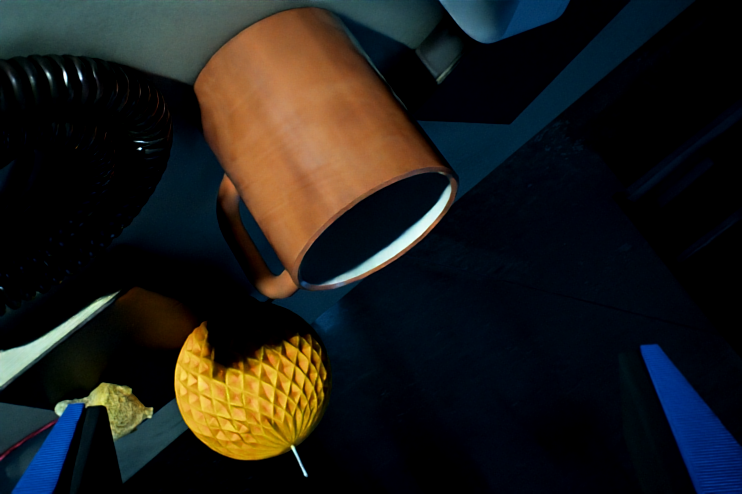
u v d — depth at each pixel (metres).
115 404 0.747
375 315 3.283
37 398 0.736
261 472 3.785
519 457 5.353
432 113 0.713
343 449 4.025
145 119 0.577
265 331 0.745
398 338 3.503
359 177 0.562
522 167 3.028
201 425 0.751
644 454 0.121
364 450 4.149
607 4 0.719
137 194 0.624
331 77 0.587
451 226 3.086
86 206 0.608
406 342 3.561
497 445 5.003
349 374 3.524
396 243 0.631
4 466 0.842
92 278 0.704
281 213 0.578
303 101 0.581
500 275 3.529
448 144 0.811
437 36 0.685
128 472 0.963
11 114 0.540
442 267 3.263
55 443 0.127
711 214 3.469
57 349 0.702
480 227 3.185
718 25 2.967
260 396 0.733
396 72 0.703
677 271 3.096
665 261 3.112
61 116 0.556
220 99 0.599
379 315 3.297
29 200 0.616
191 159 0.669
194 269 0.766
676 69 3.042
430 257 3.170
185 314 0.750
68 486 0.122
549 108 0.846
